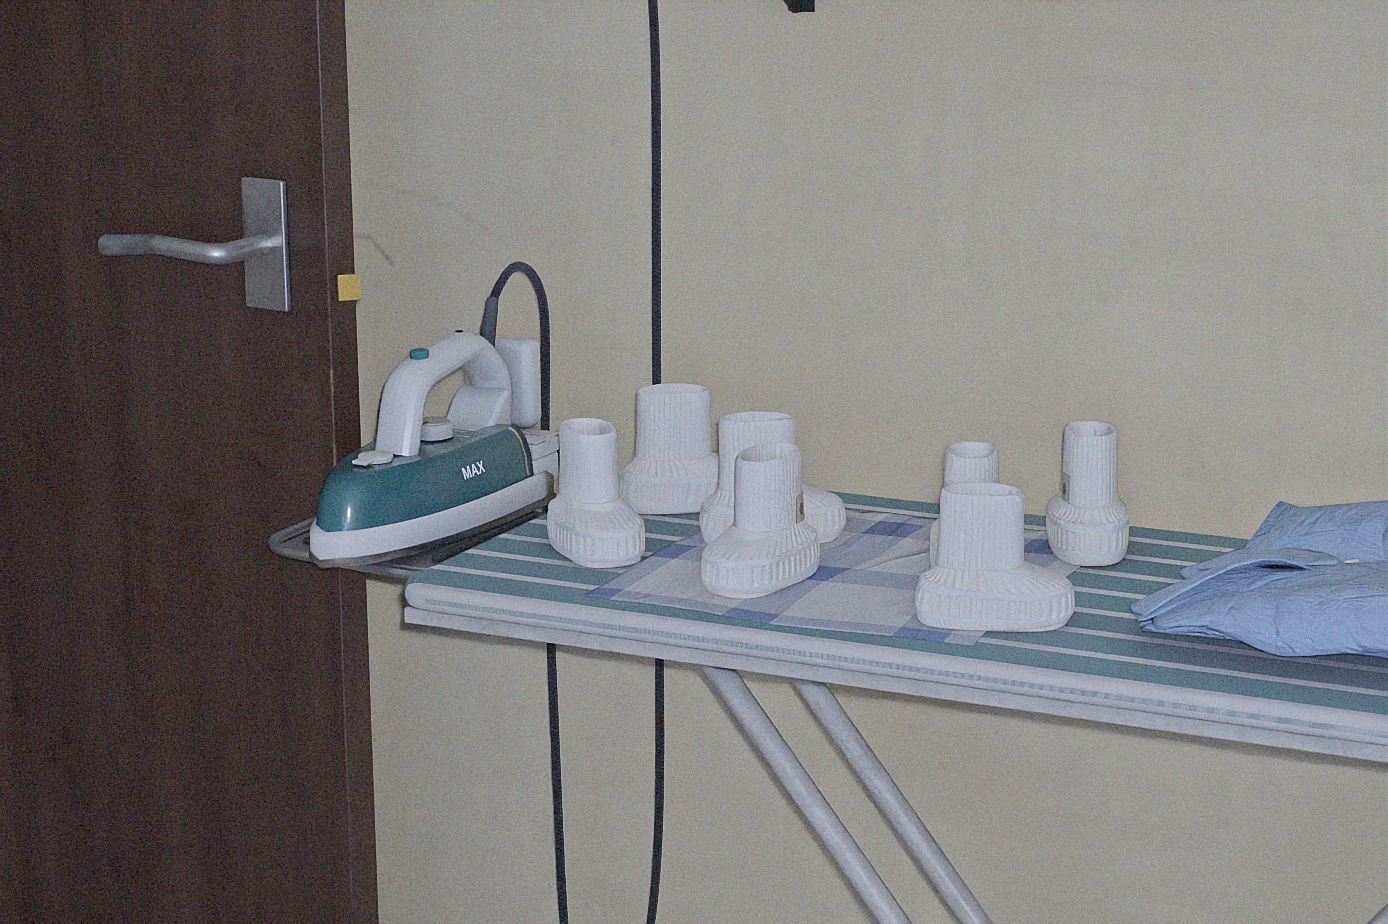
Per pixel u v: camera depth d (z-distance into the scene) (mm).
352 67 2856
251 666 2733
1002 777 2721
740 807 2840
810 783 2411
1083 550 2381
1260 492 2569
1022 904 2738
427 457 2514
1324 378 2526
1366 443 2522
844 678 2236
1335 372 2521
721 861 2860
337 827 2716
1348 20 2459
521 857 2953
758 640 2251
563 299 2811
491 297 2629
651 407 2530
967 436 2670
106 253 2648
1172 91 2532
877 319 2684
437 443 2555
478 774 2954
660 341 2672
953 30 2601
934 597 2244
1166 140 2542
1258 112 2505
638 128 2744
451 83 2816
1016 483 2660
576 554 2407
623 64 2738
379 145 2861
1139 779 2666
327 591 2670
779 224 2705
